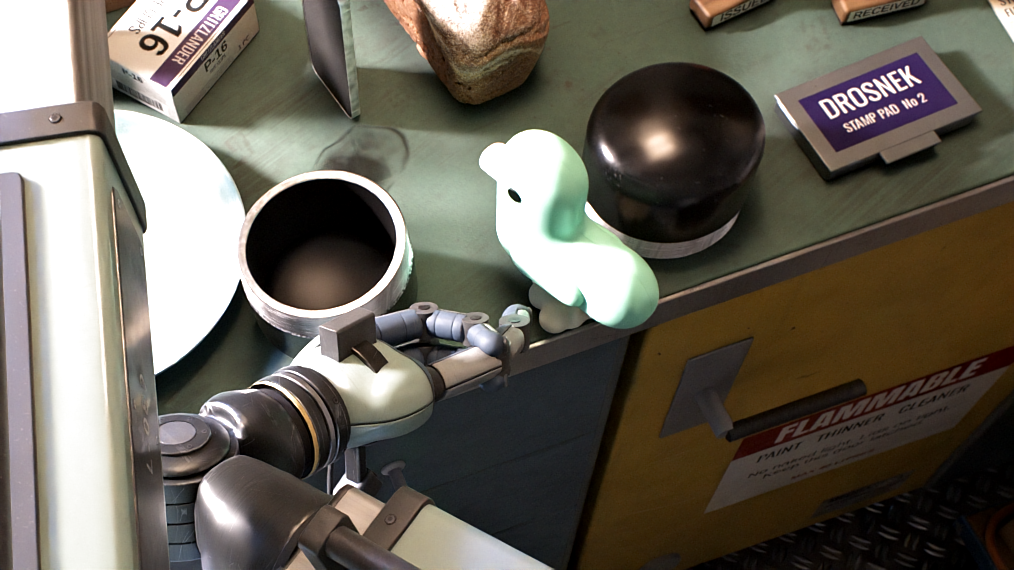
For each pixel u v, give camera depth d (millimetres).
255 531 575
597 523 1354
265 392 674
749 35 960
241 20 974
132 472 473
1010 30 937
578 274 803
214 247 918
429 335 763
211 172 930
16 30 543
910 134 892
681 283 877
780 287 964
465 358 724
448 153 941
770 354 1081
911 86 908
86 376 473
